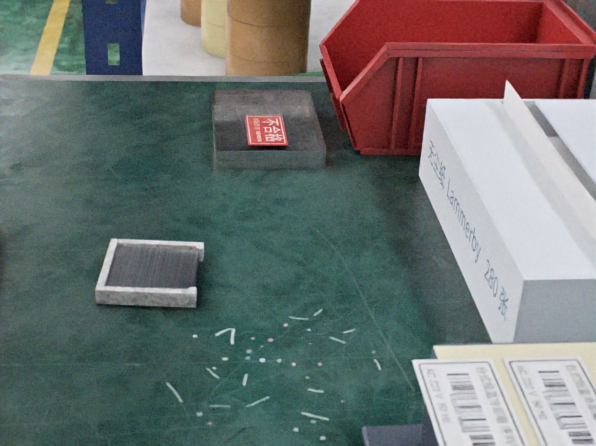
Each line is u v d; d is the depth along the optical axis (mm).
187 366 460
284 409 438
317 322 495
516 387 368
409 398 448
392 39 721
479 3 715
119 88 731
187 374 455
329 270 536
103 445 414
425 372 373
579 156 552
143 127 677
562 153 602
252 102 713
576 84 650
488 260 493
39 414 428
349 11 709
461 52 626
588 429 350
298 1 1297
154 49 1482
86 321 486
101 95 719
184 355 467
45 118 681
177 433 422
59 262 530
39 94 715
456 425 349
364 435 415
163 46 1494
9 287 508
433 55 625
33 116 683
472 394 363
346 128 665
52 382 446
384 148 656
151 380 451
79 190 598
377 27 715
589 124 590
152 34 1536
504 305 469
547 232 479
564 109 607
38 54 2876
